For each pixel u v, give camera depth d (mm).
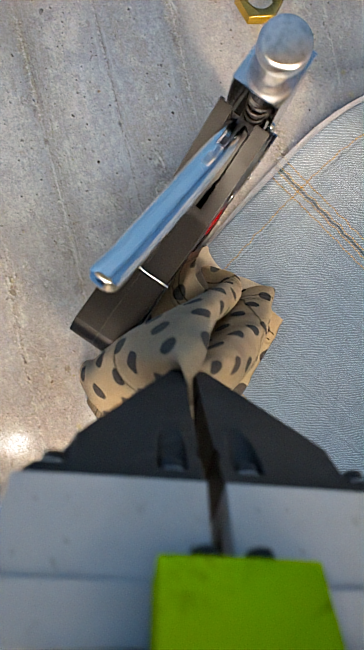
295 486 99
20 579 72
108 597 72
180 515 87
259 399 325
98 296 248
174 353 155
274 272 324
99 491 88
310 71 326
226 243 323
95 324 249
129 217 324
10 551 77
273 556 75
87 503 86
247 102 249
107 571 76
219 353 188
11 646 65
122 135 323
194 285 255
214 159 203
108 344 250
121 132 323
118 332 249
